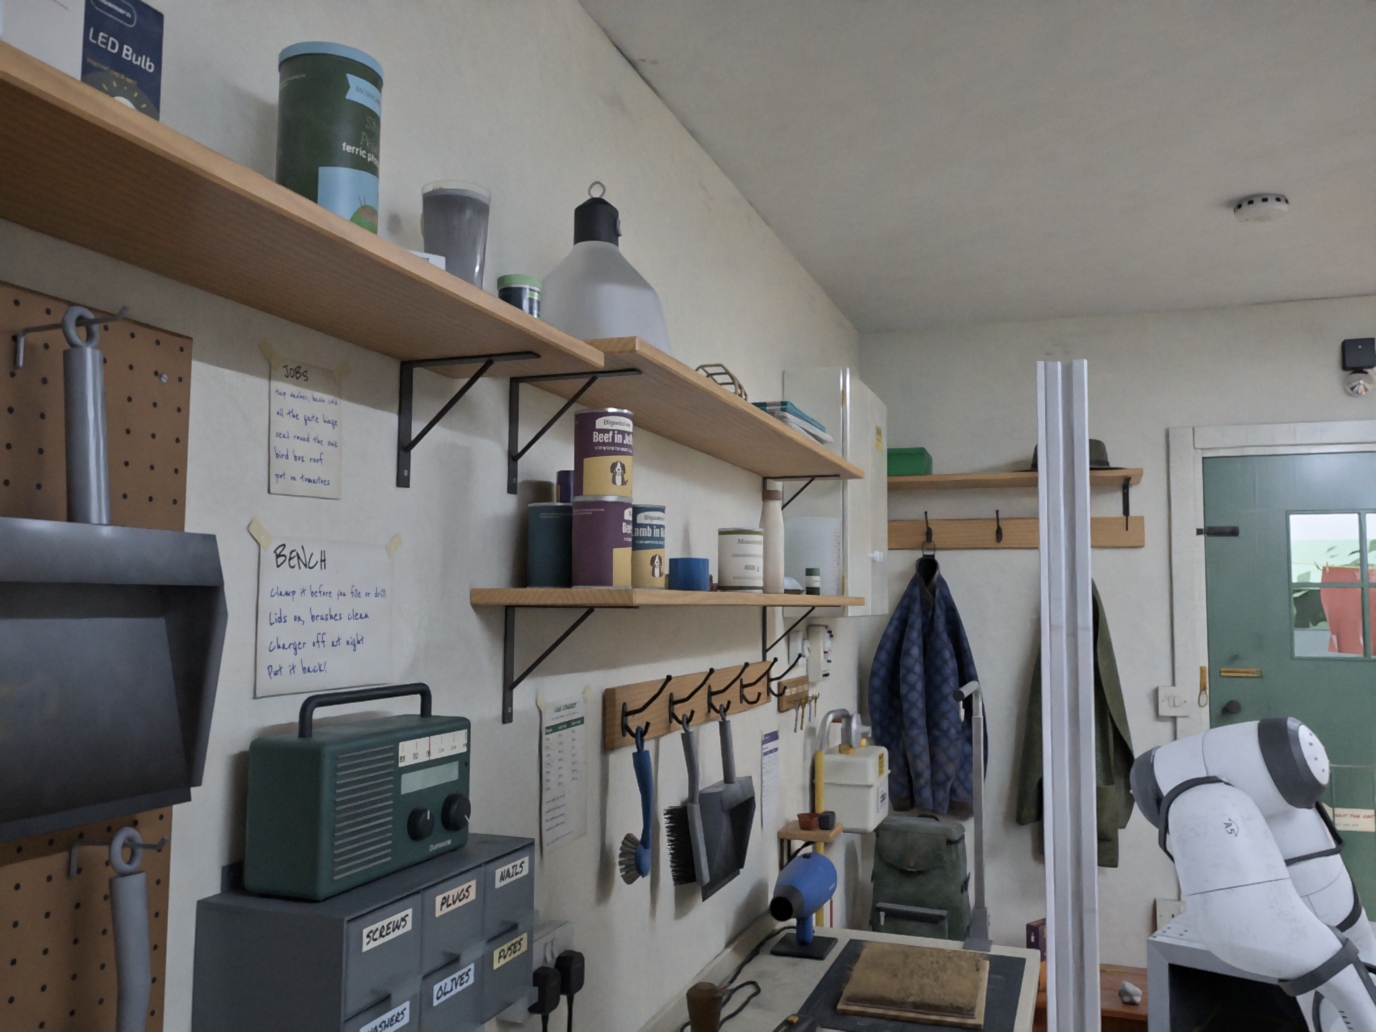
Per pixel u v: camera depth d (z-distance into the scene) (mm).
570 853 1635
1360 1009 1146
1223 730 1320
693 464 2180
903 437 3726
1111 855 3309
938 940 2524
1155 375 3475
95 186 725
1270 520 3336
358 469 1175
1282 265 3014
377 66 990
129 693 801
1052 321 3592
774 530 2080
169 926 922
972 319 3610
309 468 1096
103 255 875
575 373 1452
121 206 762
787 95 2027
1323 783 1258
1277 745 1258
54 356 802
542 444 1573
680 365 1465
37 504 786
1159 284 3201
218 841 975
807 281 3110
